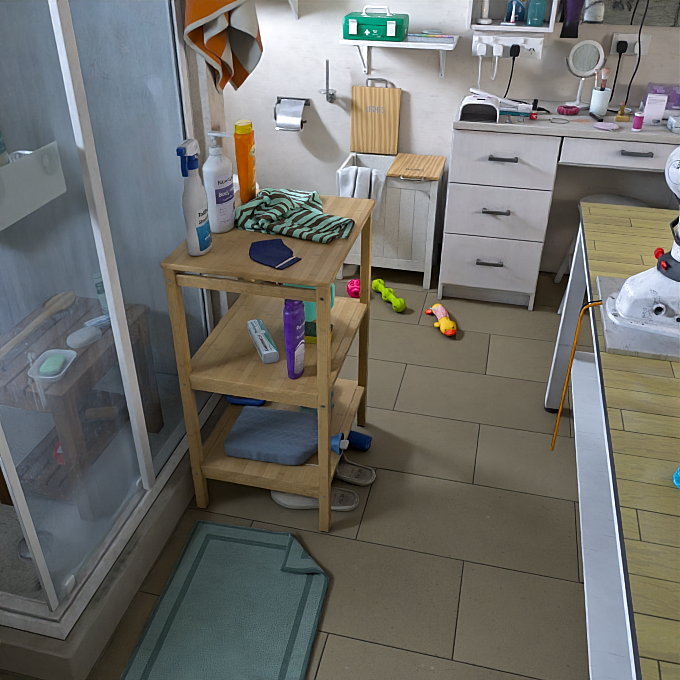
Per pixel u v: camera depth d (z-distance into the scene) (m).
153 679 1.596
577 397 2.129
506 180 2.772
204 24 1.718
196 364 1.839
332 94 3.180
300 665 1.624
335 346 1.916
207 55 1.774
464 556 1.908
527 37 2.722
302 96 3.227
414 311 3.050
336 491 2.092
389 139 3.199
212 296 2.161
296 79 3.193
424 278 3.197
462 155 2.763
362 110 3.166
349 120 3.233
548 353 2.770
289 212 1.848
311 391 1.739
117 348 1.677
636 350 1.378
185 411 1.861
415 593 1.805
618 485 1.078
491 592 1.809
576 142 2.636
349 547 1.933
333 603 1.778
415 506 2.065
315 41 3.087
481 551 1.923
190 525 1.998
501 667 1.631
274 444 1.959
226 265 1.614
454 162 2.785
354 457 2.246
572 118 2.733
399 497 2.096
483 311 3.053
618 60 2.798
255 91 3.268
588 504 1.750
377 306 3.087
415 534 1.973
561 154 2.671
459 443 2.307
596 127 2.608
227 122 3.380
